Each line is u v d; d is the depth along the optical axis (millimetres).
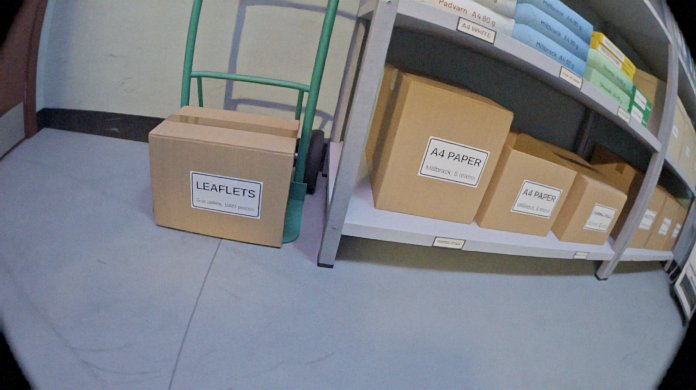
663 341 452
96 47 785
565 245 713
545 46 513
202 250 615
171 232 633
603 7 647
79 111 881
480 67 913
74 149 810
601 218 704
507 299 667
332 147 938
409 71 731
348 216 632
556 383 432
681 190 892
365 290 627
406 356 494
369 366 465
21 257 361
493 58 819
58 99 847
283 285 591
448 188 658
